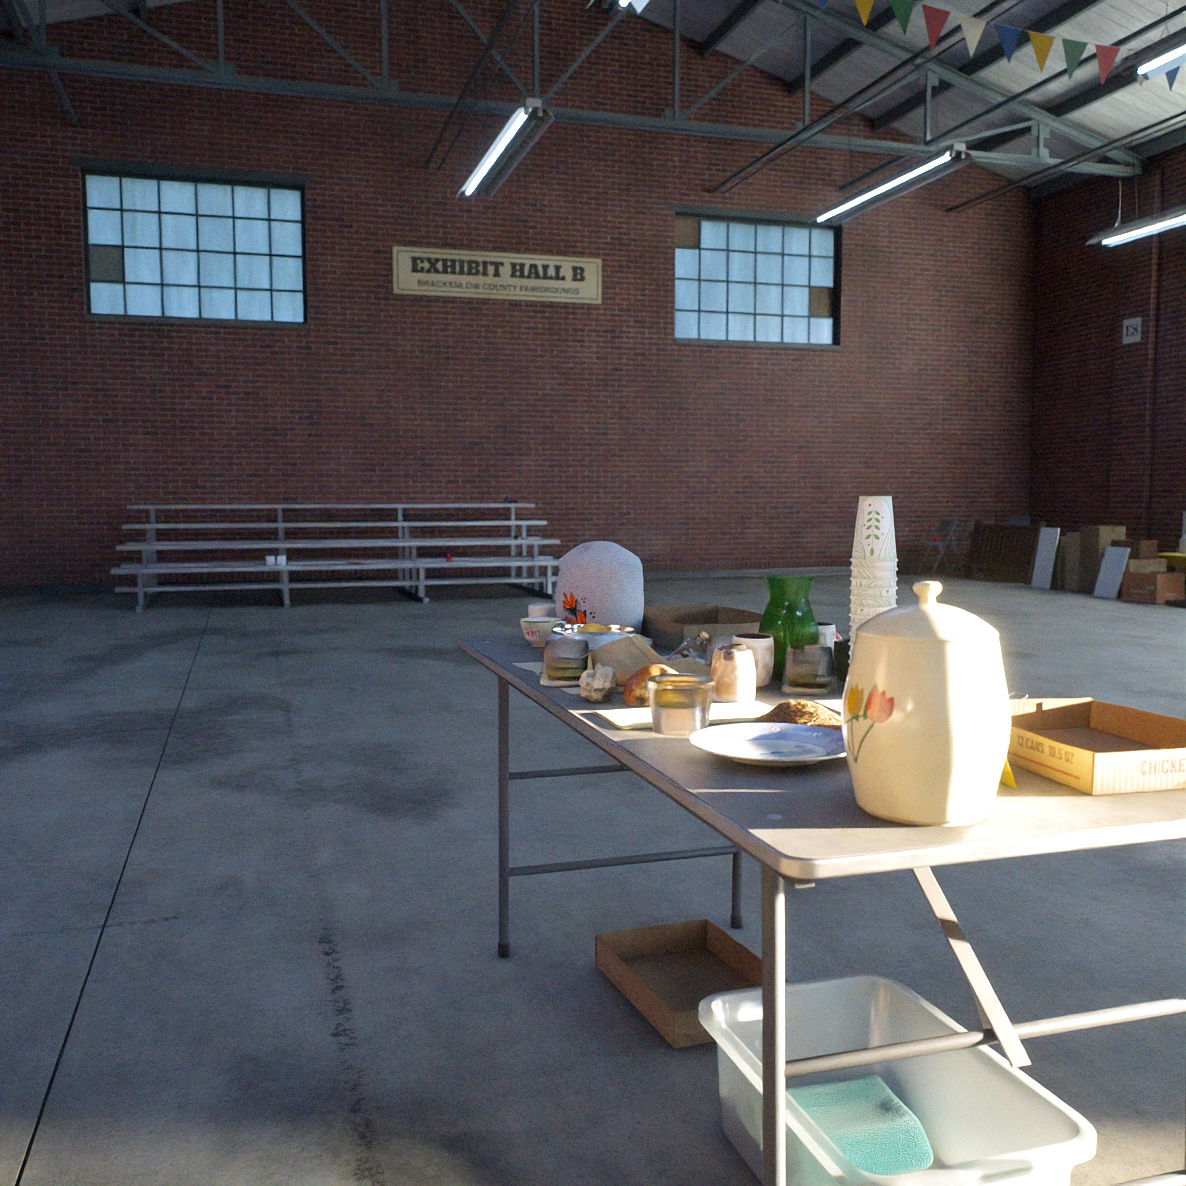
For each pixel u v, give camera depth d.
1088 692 6.248
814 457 15.364
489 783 4.291
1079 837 1.139
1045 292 15.979
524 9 13.737
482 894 3.091
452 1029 2.307
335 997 2.456
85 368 12.639
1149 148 13.878
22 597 12.411
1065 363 15.631
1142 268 14.115
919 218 15.541
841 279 15.279
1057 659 7.514
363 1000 2.441
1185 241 13.583
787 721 1.613
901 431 15.722
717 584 14.023
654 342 14.564
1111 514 14.737
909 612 1.176
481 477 14.048
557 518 14.377
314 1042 2.254
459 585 13.960
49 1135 1.927
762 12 13.328
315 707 5.856
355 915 2.938
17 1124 1.961
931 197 15.565
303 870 3.294
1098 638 8.617
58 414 12.598
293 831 3.680
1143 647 8.099
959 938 1.440
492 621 9.898
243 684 6.584
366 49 13.239
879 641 1.165
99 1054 2.207
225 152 12.883
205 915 2.941
